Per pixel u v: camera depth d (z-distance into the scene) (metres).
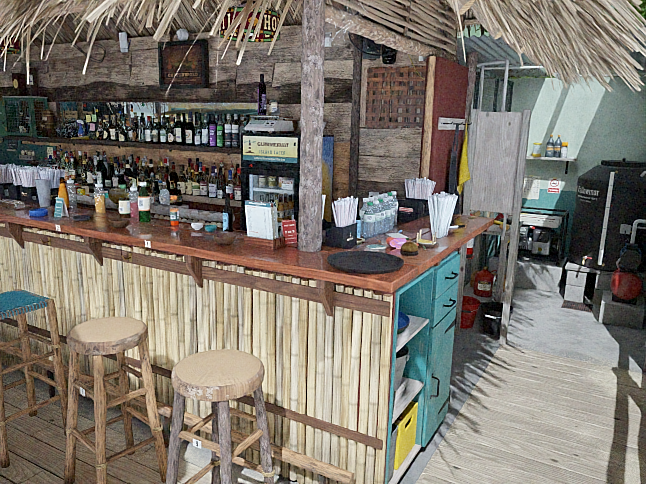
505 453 2.943
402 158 4.423
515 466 2.832
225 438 1.989
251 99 5.014
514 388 3.679
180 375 2.032
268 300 2.506
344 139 4.649
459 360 4.100
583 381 3.805
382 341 2.246
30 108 6.336
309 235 2.500
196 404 2.888
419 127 4.310
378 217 2.962
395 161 4.455
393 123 4.400
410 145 4.371
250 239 2.551
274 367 2.582
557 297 5.686
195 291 2.749
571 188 6.143
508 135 4.148
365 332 2.277
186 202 5.212
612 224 5.264
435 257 2.480
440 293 2.729
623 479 2.748
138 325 2.513
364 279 2.094
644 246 5.264
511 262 4.266
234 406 2.745
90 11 1.272
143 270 2.901
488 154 4.247
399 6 3.125
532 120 6.217
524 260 6.076
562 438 3.098
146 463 2.785
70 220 3.110
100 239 2.997
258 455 2.730
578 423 3.260
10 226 3.296
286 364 2.524
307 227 2.491
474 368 3.970
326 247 2.587
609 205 5.221
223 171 5.126
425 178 3.671
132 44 5.680
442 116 3.748
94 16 1.038
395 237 2.814
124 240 2.742
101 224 3.015
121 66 5.837
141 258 2.868
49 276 3.345
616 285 4.867
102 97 6.077
